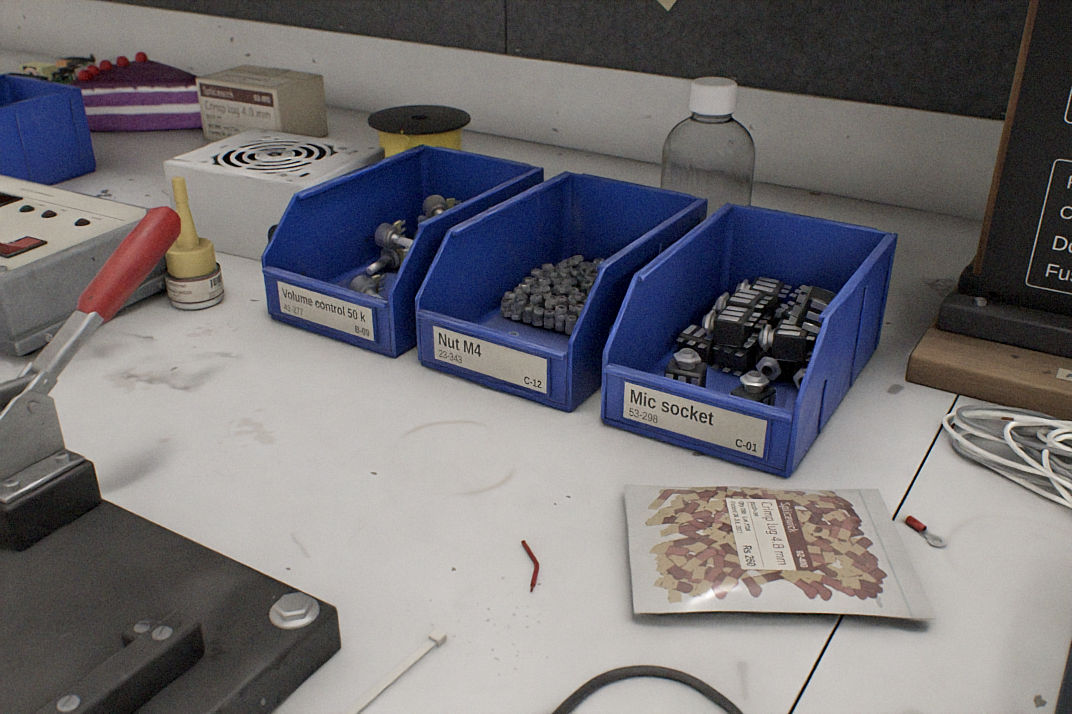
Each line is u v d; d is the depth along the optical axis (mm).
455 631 422
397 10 1062
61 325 639
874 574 437
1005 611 433
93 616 397
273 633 389
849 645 416
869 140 860
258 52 1178
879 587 430
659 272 577
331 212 697
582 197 707
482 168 740
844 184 886
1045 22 551
